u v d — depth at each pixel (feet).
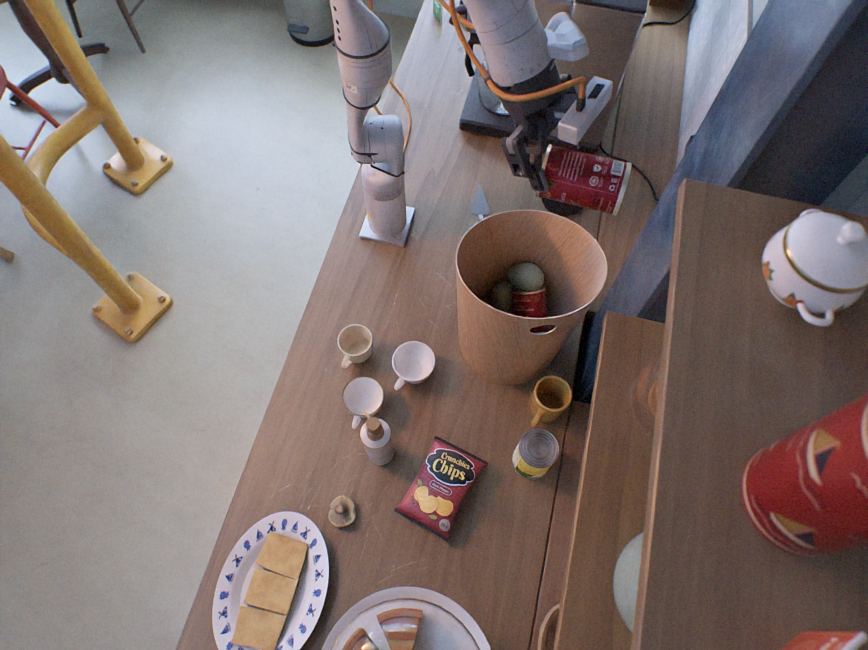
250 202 8.670
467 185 5.133
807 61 1.756
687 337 1.801
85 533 6.740
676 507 1.592
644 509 2.542
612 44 4.225
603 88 2.393
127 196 8.719
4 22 10.311
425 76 5.676
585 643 2.327
